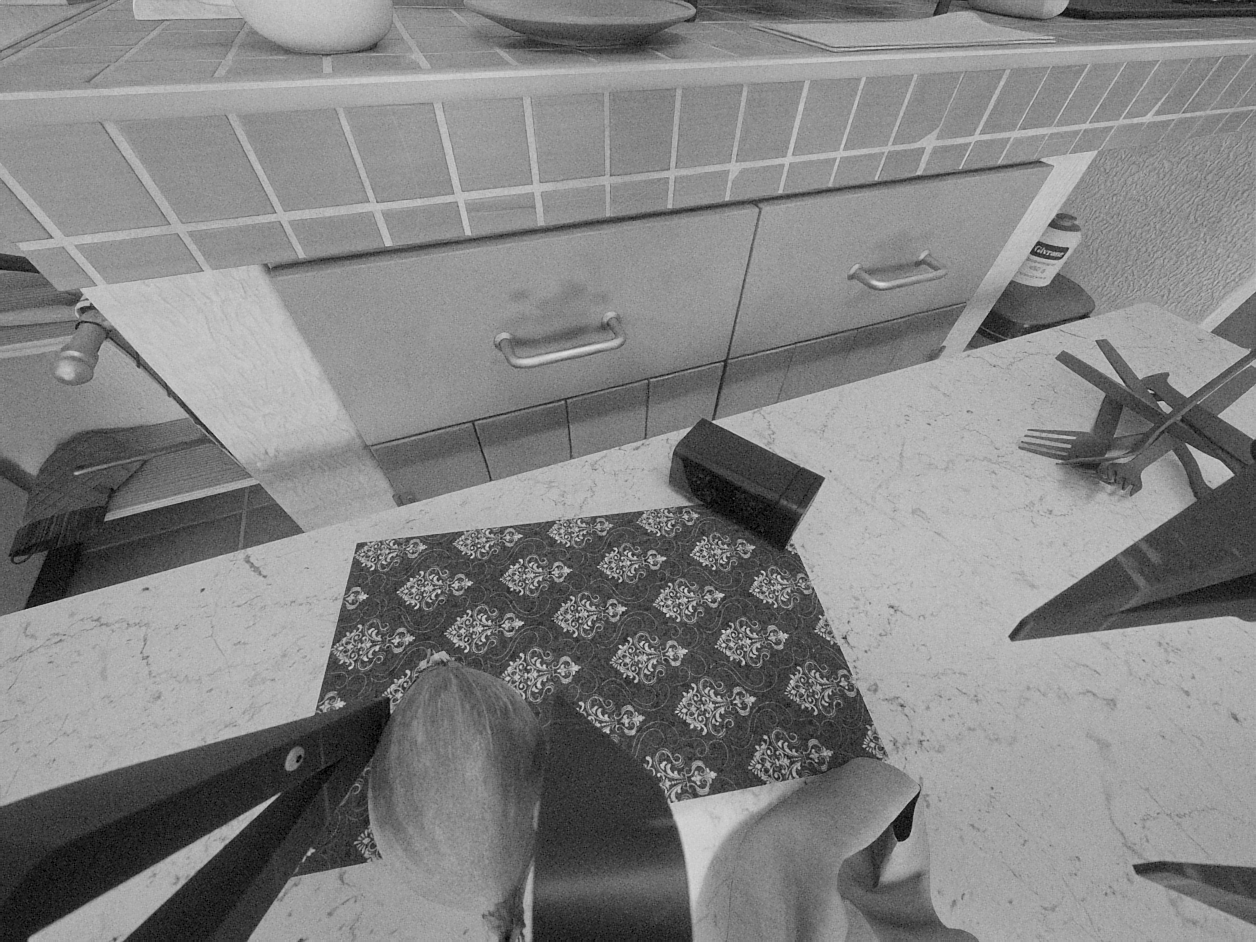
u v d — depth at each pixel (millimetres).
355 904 210
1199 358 509
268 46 295
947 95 395
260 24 268
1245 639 304
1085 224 1226
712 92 324
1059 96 441
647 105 314
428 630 286
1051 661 291
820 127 372
